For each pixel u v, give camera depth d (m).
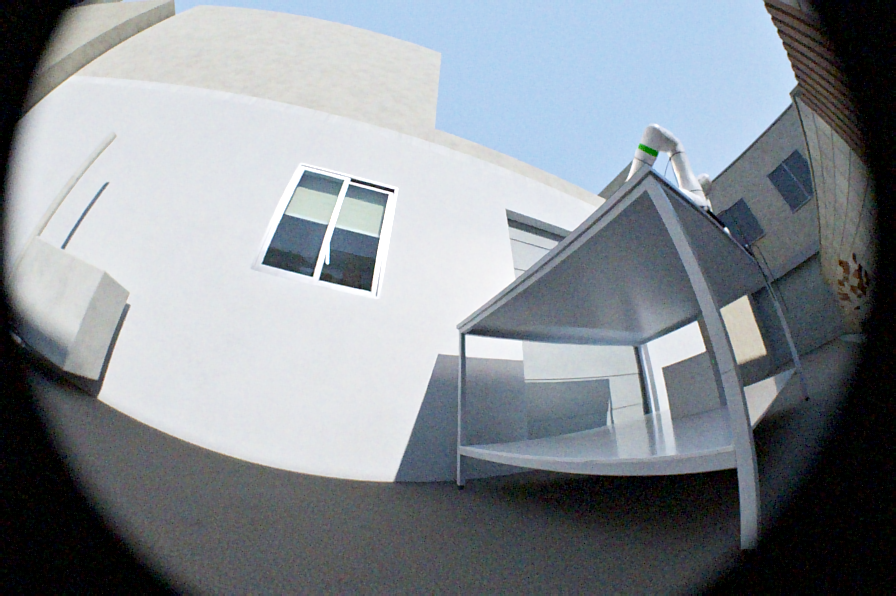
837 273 1.758
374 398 1.363
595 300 1.245
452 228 2.261
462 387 1.357
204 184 1.608
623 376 2.282
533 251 2.694
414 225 2.133
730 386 0.300
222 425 0.964
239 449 0.938
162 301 1.119
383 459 1.188
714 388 0.751
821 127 0.724
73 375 0.614
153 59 2.042
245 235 1.564
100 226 1.071
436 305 1.829
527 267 2.540
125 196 1.259
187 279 1.256
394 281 1.813
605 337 1.821
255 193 1.750
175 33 2.482
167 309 1.115
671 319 1.593
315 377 1.307
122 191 1.260
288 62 2.840
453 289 1.946
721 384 0.766
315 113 2.452
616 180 5.847
